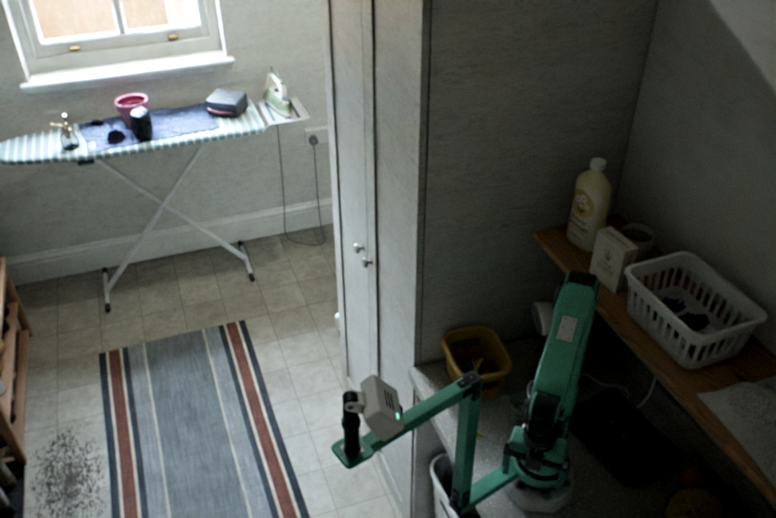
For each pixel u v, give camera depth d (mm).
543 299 2220
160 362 3459
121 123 3497
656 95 1829
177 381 3360
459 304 2110
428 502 2603
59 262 3940
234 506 2831
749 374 1577
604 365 2193
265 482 2918
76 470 2973
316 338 3590
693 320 1691
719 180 1683
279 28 3639
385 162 2070
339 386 3335
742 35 1533
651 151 1893
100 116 3591
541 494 1779
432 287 2036
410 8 1625
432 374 2168
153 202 3948
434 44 1616
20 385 3277
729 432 1452
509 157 1866
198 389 3319
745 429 1436
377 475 2946
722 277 1655
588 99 1844
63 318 3718
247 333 3615
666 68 1774
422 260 1969
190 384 3344
